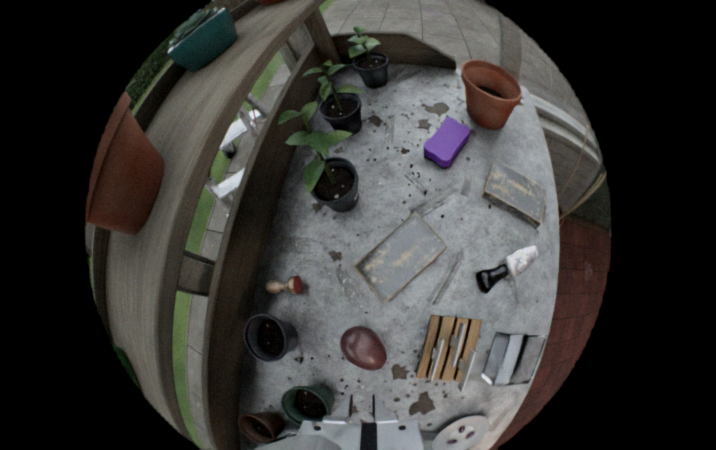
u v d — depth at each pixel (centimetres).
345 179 41.9
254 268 45.0
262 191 44.5
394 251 39.9
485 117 40.9
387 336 38.4
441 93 49.6
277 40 17.2
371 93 53.6
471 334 32.2
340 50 54.4
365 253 43.3
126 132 8.7
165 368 10.5
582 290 91.9
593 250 94.6
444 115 47.6
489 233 39.0
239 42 18.6
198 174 13.8
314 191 42.4
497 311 34.9
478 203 40.9
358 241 44.1
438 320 34.2
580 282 94.4
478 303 36.3
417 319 38.1
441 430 30.0
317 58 52.9
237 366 40.1
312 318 42.0
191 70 18.7
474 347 31.4
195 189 13.8
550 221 36.0
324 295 42.8
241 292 41.7
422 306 38.5
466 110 46.9
